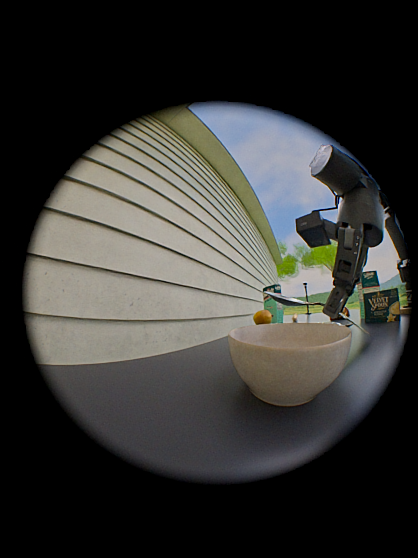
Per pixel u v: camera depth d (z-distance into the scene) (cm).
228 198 121.9
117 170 23.2
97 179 17.7
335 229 10.1
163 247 48.2
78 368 5.1
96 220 22.4
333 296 9.7
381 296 12.0
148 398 5.3
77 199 14.5
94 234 23.4
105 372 6.6
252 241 173.5
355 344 8.9
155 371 9.4
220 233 90.0
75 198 13.8
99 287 25.8
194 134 53.7
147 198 39.0
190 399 6.0
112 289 29.4
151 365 10.6
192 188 67.7
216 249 82.8
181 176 56.3
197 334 58.6
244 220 163.3
